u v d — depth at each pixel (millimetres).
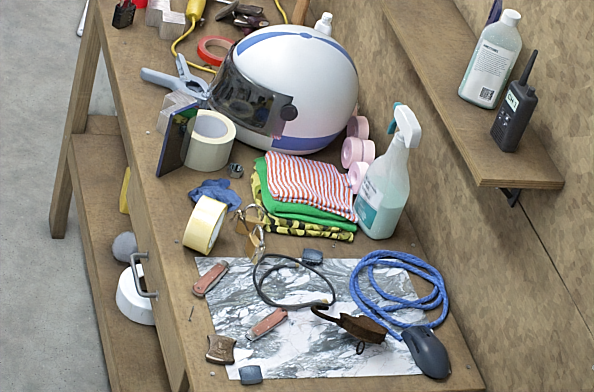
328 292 2400
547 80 2153
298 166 2630
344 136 2817
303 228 2513
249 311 2304
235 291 2336
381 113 2804
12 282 3451
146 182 2515
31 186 3781
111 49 2847
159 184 2520
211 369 2170
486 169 2055
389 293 2443
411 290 2467
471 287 2391
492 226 2323
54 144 3964
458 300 2439
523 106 2047
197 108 2490
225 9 3041
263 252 2444
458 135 2113
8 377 3184
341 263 2476
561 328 2088
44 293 3452
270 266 2415
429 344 2296
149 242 2444
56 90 4187
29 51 4321
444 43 2343
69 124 3402
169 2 3069
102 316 2934
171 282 2312
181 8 3061
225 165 2624
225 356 2182
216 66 2902
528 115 2063
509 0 2281
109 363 2854
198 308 2278
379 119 2814
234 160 2645
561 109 2109
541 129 2169
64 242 3631
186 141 2535
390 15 2381
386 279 2473
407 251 2560
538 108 2180
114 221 3155
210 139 2553
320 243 2509
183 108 2458
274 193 2517
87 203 3180
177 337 2232
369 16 2879
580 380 2026
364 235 2564
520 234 2227
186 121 2487
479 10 2388
